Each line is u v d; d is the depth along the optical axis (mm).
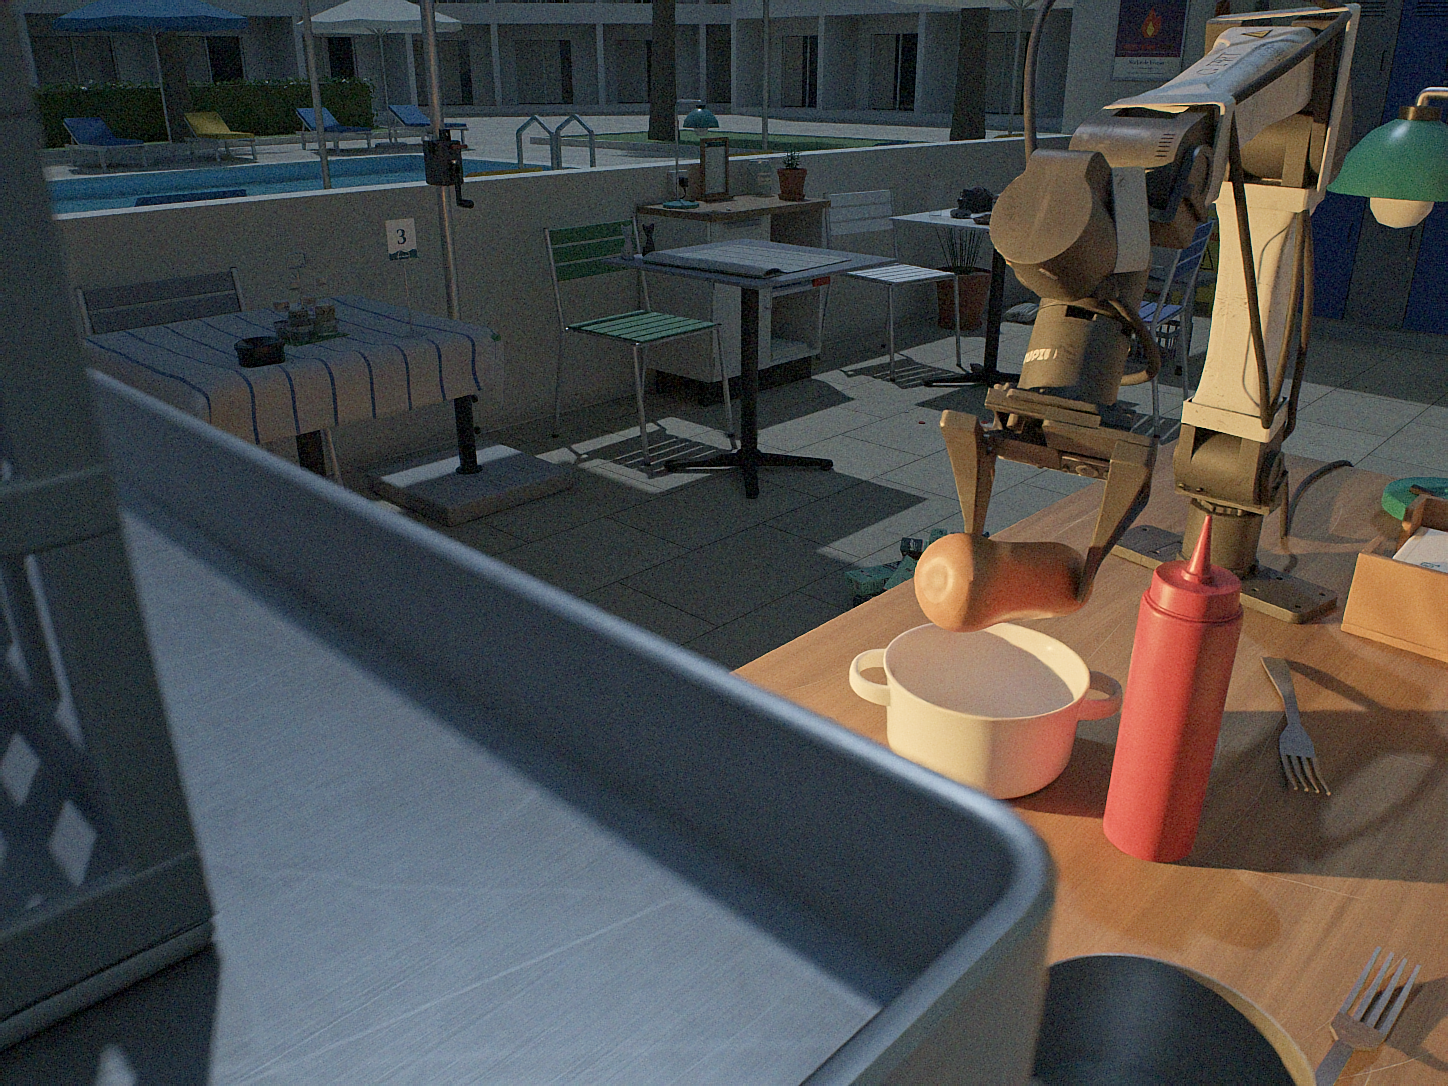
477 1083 104
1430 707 797
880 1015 80
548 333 4490
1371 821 675
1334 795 700
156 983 115
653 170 4653
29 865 126
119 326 3060
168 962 116
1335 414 4667
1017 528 1112
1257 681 833
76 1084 103
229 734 159
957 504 3681
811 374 5237
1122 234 608
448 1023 111
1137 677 613
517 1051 107
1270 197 817
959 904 107
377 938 122
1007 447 687
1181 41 6560
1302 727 755
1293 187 808
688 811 134
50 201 89
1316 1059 510
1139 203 612
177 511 229
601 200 4499
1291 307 827
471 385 2597
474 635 158
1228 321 878
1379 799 696
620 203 4574
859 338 5939
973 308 6080
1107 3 6796
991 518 3567
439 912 125
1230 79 692
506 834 138
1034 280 609
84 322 2993
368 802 144
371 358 2415
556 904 127
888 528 3488
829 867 119
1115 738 762
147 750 108
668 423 4514
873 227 5391
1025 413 623
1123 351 642
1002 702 777
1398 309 5773
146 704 107
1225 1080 384
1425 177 1033
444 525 3509
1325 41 695
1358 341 5956
